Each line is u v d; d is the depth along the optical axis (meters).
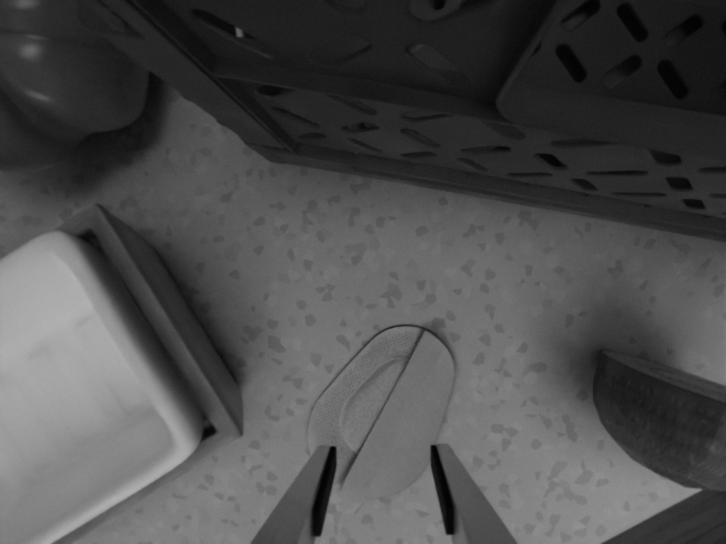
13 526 0.129
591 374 0.155
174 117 0.158
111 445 0.139
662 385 0.110
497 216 0.153
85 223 0.124
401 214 0.155
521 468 0.158
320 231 0.157
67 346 0.141
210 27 0.062
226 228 0.159
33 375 0.142
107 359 0.138
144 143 0.159
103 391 0.142
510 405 0.157
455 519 0.091
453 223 0.154
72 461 0.143
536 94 0.069
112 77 0.122
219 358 0.156
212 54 0.071
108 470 0.124
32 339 0.140
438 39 0.053
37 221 0.163
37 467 0.142
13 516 0.135
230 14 0.056
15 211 0.163
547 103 0.069
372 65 0.064
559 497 0.158
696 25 0.146
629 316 0.153
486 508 0.089
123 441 0.136
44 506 0.129
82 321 0.139
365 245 0.157
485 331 0.156
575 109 0.069
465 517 0.086
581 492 0.158
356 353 0.159
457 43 0.053
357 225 0.156
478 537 0.079
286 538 0.080
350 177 0.155
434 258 0.155
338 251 0.157
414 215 0.155
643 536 1.064
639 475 0.156
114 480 0.117
